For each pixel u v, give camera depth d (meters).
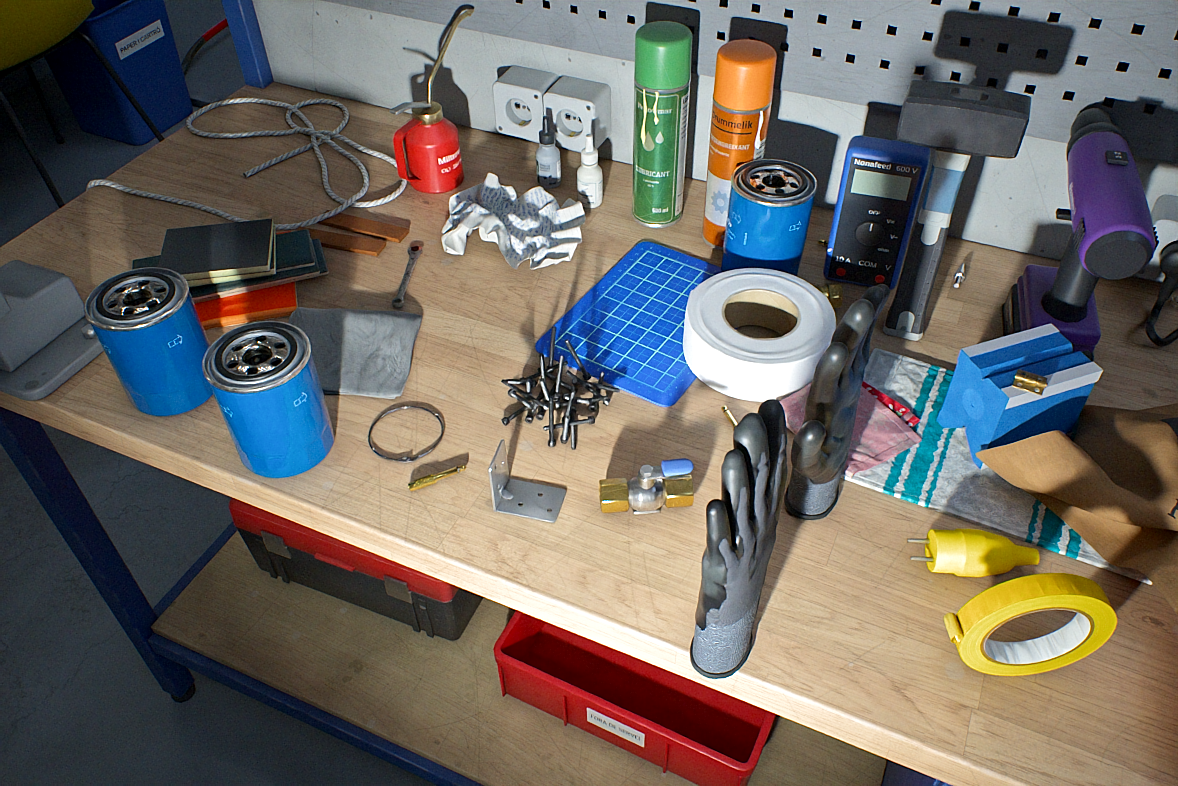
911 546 0.861
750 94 1.037
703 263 1.159
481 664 1.508
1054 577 0.701
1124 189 0.863
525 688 1.424
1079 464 0.830
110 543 1.434
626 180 1.297
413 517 0.892
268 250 1.098
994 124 0.863
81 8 2.587
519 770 1.387
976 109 0.860
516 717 1.445
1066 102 1.013
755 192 1.044
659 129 1.122
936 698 0.757
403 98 1.420
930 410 0.975
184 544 1.967
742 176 1.065
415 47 1.350
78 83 2.997
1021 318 1.009
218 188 1.296
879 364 1.025
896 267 1.091
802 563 0.849
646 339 1.062
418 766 1.413
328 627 1.560
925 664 0.778
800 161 1.212
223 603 1.596
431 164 1.250
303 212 1.253
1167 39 0.938
